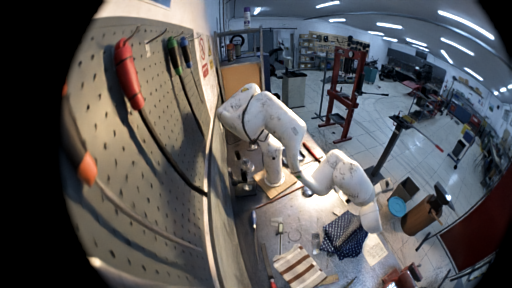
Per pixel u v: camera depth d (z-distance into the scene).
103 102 0.054
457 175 1.753
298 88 3.305
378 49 7.986
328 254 0.537
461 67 3.040
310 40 6.570
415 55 6.312
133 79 0.090
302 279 0.434
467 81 3.201
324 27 6.265
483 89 2.202
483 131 2.802
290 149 0.361
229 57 1.205
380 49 8.025
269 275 0.449
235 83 1.247
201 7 0.472
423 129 3.166
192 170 0.325
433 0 0.563
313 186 0.354
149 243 0.087
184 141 0.310
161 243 0.111
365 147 2.501
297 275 0.450
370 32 6.595
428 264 0.750
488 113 2.210
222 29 1.857
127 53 0.066
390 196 1.557
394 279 0.337
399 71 7.685
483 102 2.455
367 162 2.208
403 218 1.341
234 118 0.332
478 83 2.465
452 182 1.650
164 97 0.220
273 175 0.782
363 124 3.126
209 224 0.350
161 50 0.182
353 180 0.289
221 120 0.391
